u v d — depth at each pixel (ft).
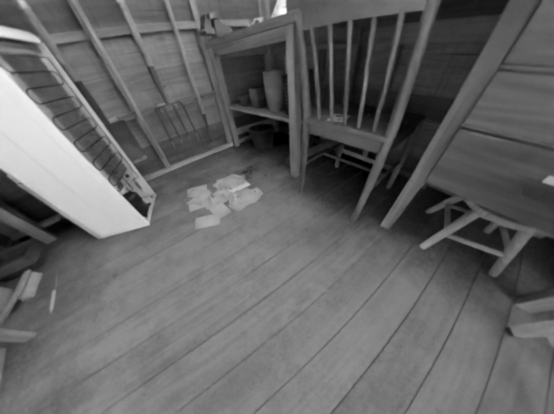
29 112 1.447
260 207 3.166
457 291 1.762
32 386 1.411
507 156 1.110
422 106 2.614
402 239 2.372
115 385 1.427
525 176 1.080
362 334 1.610
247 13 3.436
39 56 1.596
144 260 2.539
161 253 2.608
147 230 3.004
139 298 2.092
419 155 3.080
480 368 1.258
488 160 1.213
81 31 2.223
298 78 2.338
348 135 2.046
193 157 4.760
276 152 4.694
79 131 2.043
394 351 1.464
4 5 1.717
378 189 3.222
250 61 4.160
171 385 1.424
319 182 3.542
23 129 1.514
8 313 1.817
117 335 1.769
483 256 2.017
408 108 2.792
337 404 1.245
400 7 0.961
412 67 1.154
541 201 1.006
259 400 1.314
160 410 1.289
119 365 1.552
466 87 1.117
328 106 3.497
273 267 2.293
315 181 3.580
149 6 2.548
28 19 1.745
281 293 2.028
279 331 1.754
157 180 4.282
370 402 1.225
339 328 1.679
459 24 1.684
